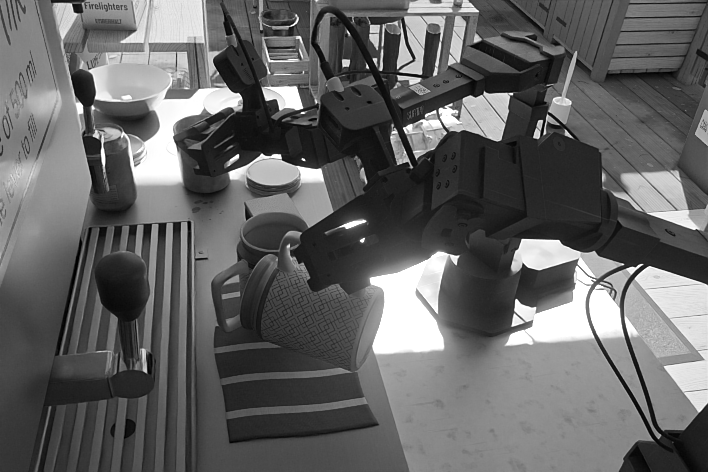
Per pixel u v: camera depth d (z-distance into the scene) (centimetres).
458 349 103.3
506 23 440.7
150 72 120.5
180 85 179.6
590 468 87.7
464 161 39.0
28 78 29.3
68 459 60.1
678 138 321.6
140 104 110.7
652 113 342.5
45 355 28.9
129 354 31.7
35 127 29.7
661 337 209.4
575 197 41.8
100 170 66.9
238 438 65.2
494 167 39.5
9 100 26.4
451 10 293.8
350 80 329.9
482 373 99.7
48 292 30.0
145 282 29.3
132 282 28.5
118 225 88.1
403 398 94.9
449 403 94.7
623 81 374.0
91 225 91.2
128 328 30.7
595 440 91.3
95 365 32.1
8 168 25.6
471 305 108.6
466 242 44.0
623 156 304.2
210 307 79.8
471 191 38.6
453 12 292.2
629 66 368.8
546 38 419.4
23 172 27.5
